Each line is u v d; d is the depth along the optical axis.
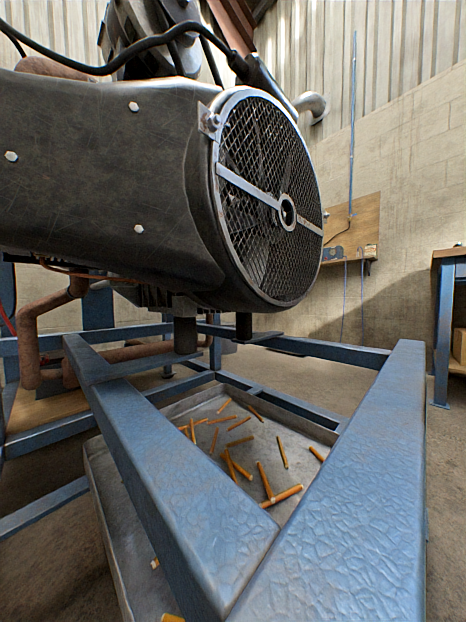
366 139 1.852
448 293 1.063
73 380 0.688
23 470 0.711
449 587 0.416
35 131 0.187
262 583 0.072
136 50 0.205
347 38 1.918
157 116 0.205
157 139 0.206
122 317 1.746
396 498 0.103
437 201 1.547
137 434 0.160
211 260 0.228
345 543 0.084
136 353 0.845
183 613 0.089
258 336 0.533
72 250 0.208
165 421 0.177
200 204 0.205
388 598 0.069
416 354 0.363
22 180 0.186
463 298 1.478
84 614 0.384
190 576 0.082
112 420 0.180
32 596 0.408
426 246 1.604
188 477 0.121
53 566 0.454
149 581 0.266
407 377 0.258
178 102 0.206
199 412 0.663
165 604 0.246
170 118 0.206
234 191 0.367
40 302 0.503
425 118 1.569
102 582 0.427
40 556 0.472
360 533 0.088
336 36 2.011
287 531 0.089
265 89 0.282
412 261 1.669
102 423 0.206
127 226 0.208
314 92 1.983
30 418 0.641
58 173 0.193
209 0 2.175
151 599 0.250
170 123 0.206
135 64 0.257
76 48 1.476
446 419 0.990
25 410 0.688
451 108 1.470
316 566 0.077
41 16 1.341
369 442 0.143
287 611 0.066
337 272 2.095
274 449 0.498
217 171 0.199
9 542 0.499
